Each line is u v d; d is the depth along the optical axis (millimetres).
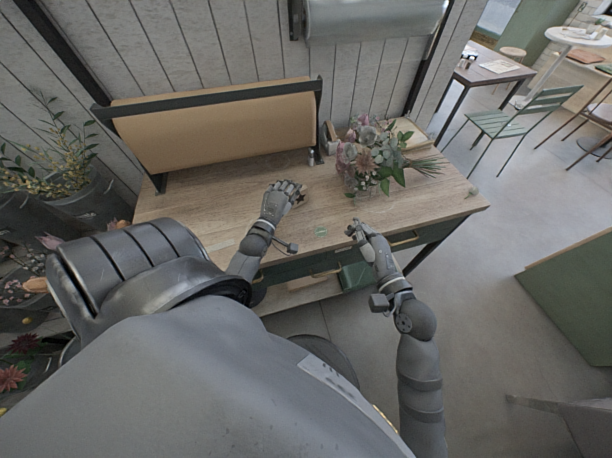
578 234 1746
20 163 718
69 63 591
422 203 769
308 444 78
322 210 751
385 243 459
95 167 810
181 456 75
